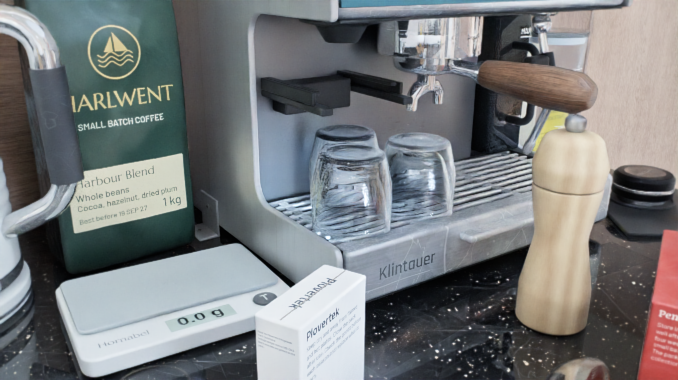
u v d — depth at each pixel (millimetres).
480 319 499
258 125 550
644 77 2133
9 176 655
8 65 626
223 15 546
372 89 544
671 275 400
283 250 533
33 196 674
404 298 530
